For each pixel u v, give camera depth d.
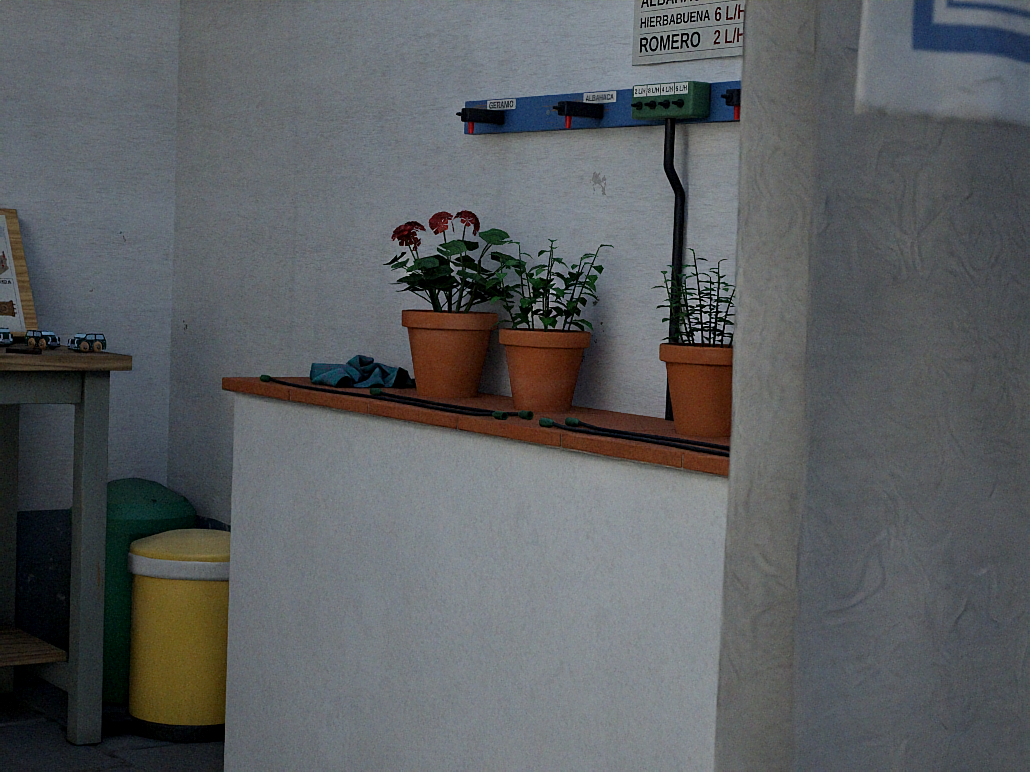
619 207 3.341
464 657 3.166
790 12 1.385
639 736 2.795
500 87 3.631
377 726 3.392
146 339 4.777
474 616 3.141
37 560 4.663
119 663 4.482
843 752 1.379
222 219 4.576
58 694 4.579
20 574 4.641
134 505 4.457
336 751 3.511
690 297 3.187
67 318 4.659
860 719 1.388
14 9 4.524
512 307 3.340
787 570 1.415
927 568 1.415
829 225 1.335
